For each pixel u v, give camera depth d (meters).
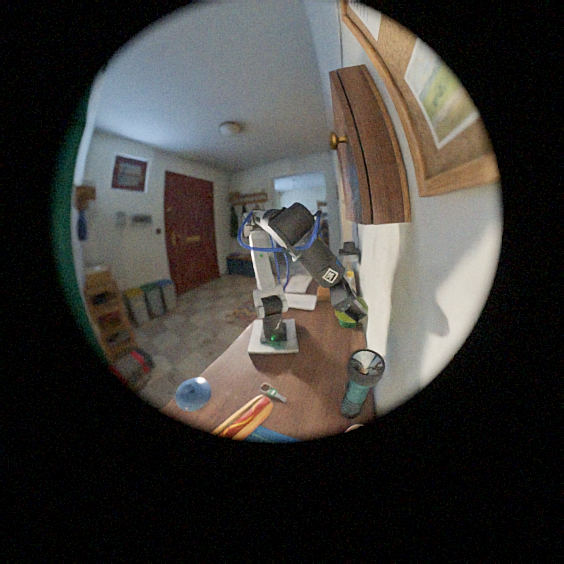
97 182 0.963
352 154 0.187
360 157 0.177
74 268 0.414
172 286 1.543
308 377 0.223
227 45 0.584
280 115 1.462
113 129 0.977
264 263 0.443
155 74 0.632
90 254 0.852
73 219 0.505
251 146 2.167
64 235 0.384
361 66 0.160
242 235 3.113
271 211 0.294
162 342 0.885
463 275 0.057
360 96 0.168
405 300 0.149
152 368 0.577
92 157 0.876
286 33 0.534
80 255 0.671
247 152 2.368
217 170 2.992
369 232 0.402
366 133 0.170
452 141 0.054
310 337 0.367
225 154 2.337
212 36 0.495
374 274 0.335
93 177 0.914
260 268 0.430
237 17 0.403
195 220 2.392
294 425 0.112
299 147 2.304
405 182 0.150
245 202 3.145
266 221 0.285
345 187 0.372
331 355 0.280
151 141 1.475
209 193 2.733
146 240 1.540
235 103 1.198
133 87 0.648
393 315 0.179
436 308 0.081
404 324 0.135
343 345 0.307
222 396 0.171
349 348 0.290
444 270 0.081
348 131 0.182
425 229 0.118
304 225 0.227
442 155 0.068
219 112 1.291
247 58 0.714
